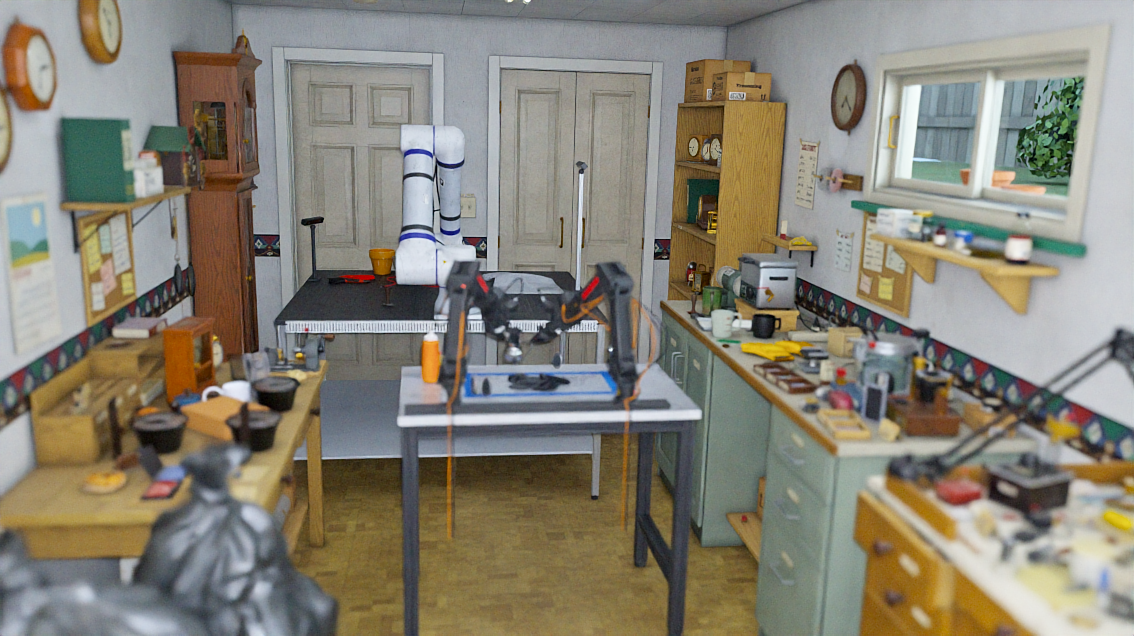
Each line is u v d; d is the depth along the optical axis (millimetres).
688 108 5173
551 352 5557
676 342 4145
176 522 1834
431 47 5068
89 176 2669
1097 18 2307
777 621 2881
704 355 3670
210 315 4100
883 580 2077
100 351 2833
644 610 3281
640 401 2938
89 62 2892
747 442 3709
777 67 4490
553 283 4843
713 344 3532
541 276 4875
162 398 3093
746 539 3528
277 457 2596
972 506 1931
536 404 2884
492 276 4810
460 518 3987
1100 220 2299
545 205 5355
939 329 3041
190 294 3739
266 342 5297
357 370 5514
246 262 4128
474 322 3921
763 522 2992
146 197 2904
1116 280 2245
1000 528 1881
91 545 2269
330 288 4561
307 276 5349
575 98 5261
